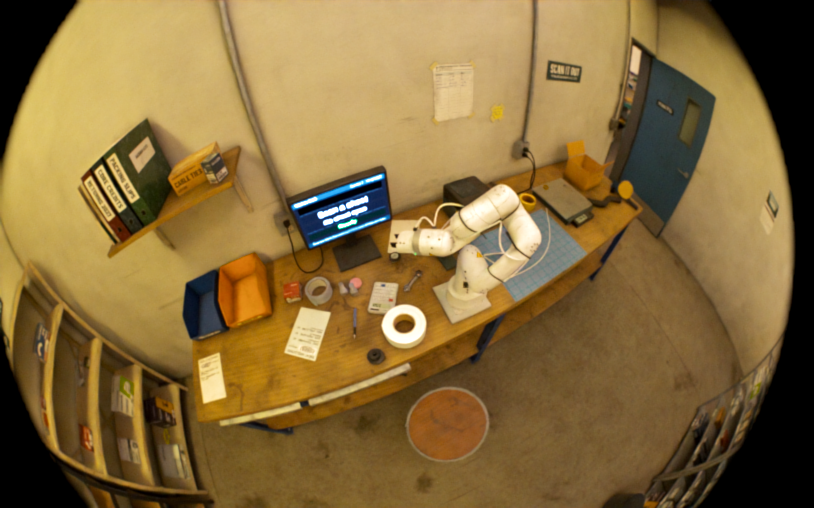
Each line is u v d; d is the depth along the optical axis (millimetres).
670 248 2009
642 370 1286
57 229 435
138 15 246
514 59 982
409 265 1170
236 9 469
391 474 1206
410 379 1426
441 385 1600
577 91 1254
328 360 906
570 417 1257
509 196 641
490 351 1716
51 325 385
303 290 1127
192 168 622
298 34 639
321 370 880
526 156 1387
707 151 1065
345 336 970
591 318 1727
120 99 424
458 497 1045
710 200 1219
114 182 426
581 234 1187
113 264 778
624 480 723
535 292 1025
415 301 1048
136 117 516
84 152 415
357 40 735
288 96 791
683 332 1321
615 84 1310
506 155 1433
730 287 991
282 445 1337
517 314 1621
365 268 1180
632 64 3316
